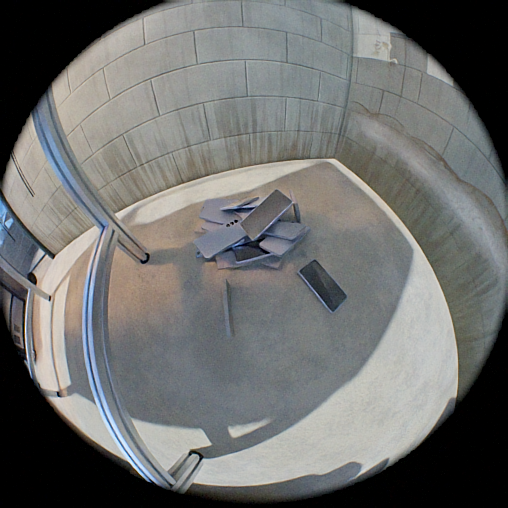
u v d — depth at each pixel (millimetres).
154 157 540
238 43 199
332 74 350
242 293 402
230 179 714
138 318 350
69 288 370
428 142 213
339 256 451
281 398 235
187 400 223
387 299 349
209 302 389
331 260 445
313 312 362
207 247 394
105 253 246
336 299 367
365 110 436
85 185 184
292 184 673
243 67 316
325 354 293
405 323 287
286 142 710
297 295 392
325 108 546
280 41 198
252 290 406
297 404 220
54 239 428
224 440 147
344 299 365
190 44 151
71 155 109
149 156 523
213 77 330
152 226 563
